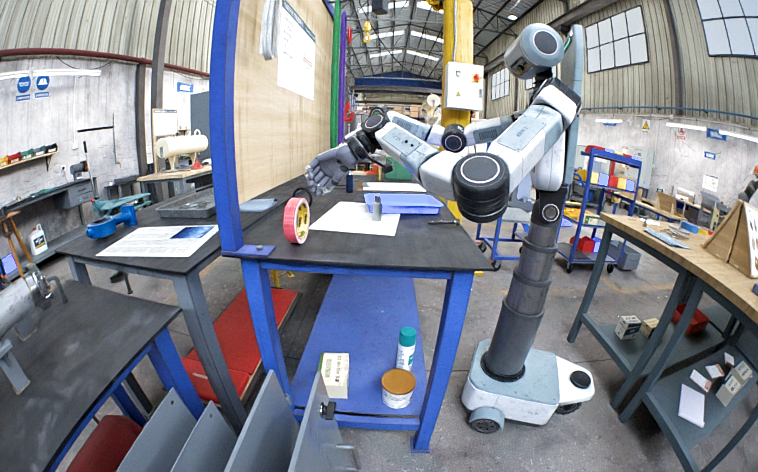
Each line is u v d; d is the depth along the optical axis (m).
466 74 1.730
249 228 0.853
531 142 0.445
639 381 0.974
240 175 0.593
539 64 0.574
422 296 1.942
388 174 1.652
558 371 0.944
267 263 0.624
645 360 0.762
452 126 1.025
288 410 0.481
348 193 1.228
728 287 0.381
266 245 0.641
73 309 0.387
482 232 3.316
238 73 0.510
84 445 0.324
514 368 0.921
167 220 0.819
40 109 1.554
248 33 0.506
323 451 0.404
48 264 1.855
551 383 0.885
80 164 2.240
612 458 0.637
